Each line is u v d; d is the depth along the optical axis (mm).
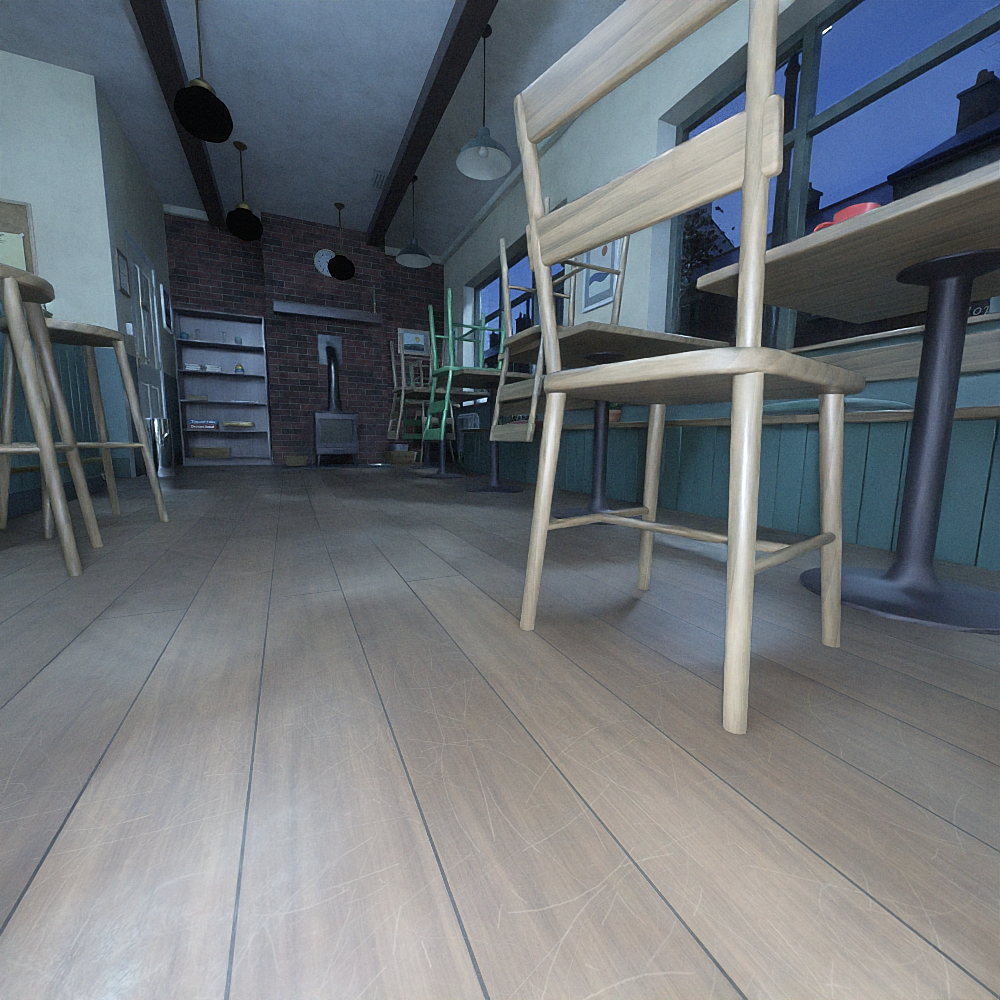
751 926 321
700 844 385
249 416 5638
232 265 5388
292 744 504
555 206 3806
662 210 550
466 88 3311
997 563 1240
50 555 1276
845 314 1290
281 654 713
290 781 450
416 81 3252
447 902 335
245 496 2586
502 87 3297
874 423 1486
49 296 1134
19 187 3148
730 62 2339
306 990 280
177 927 315
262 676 647
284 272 5325
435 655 716
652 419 959
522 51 2990
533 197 693
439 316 6515
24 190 3160
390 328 6247
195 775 456
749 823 407
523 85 3276
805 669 687
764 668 688
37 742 502
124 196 3768
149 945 304
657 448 968
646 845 384
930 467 962
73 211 3279
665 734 530
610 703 591
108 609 887
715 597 1001
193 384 5352
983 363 1503
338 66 3129
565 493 2934
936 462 957
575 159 3525
